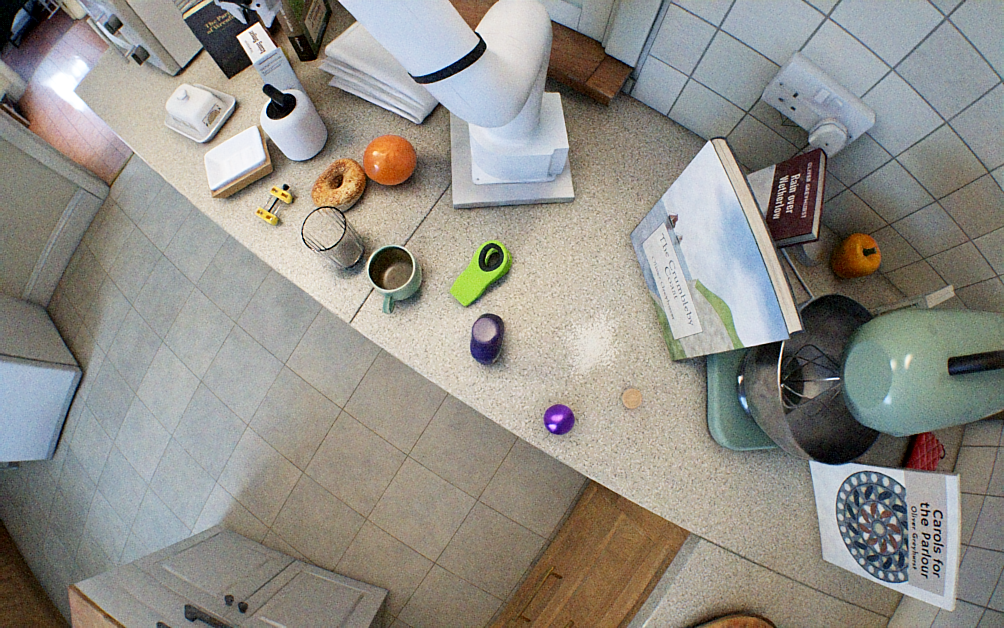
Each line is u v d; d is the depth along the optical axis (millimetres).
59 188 1268
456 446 1396
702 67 539
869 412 264
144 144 640
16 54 1961
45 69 1846
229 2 374
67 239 1423
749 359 478
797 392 517
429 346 573
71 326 1405
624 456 547
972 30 210
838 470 479
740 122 587
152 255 1509
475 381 564
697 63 540
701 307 462
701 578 504
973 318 245
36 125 1699
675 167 655
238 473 1326
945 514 276
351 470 1358
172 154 634
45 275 1350
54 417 1193
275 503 1310
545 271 604
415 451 1386
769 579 501
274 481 1330
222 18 551
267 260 592
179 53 642
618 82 609
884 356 254
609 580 742
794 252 626
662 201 491
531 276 601
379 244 604
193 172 625
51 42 1938
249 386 1407
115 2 428
